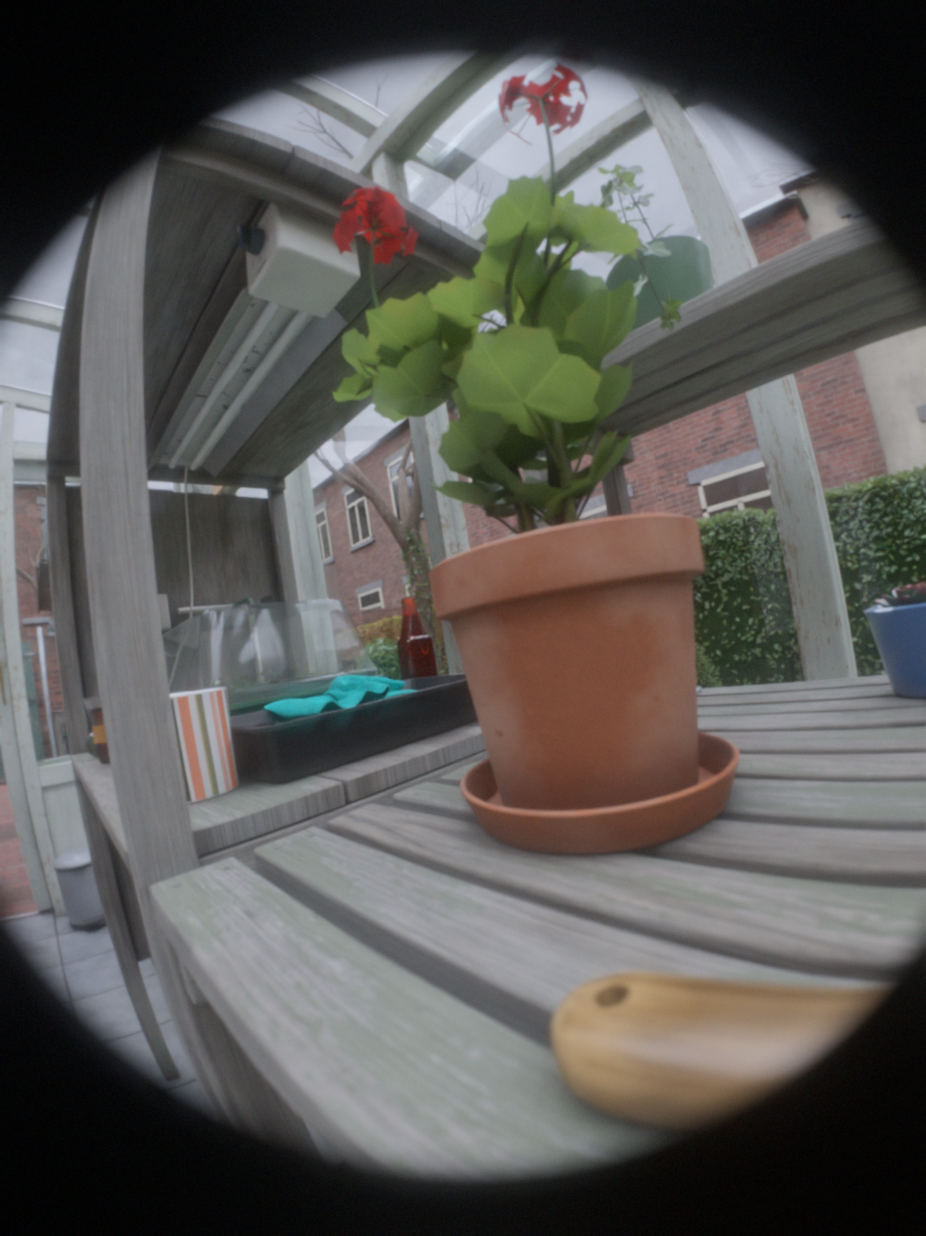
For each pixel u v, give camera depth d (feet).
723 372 1.494
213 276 1.890
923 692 1.060
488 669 0.772
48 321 4.886
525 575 0.681
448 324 0.887
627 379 0.888
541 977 0.437
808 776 0.802
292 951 0.539
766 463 1.832
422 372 0.888
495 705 0.779
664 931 0.487
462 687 1.930
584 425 0.884
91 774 2.061
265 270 1.642
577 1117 0.276
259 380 2.469
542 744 0.730
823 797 0.698
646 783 0.710
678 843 0.661
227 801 1.305
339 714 1.524
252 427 2.924
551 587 0.670
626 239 0.752
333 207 1.624
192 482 3.745
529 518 0.913
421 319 0.864
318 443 3.728
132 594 0.983
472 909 0.585
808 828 0.613
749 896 0.497
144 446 1.036
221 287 1.965
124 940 2.948
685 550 0.716
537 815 0.679
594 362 0.806
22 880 7.044
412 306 0.846
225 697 1.489
